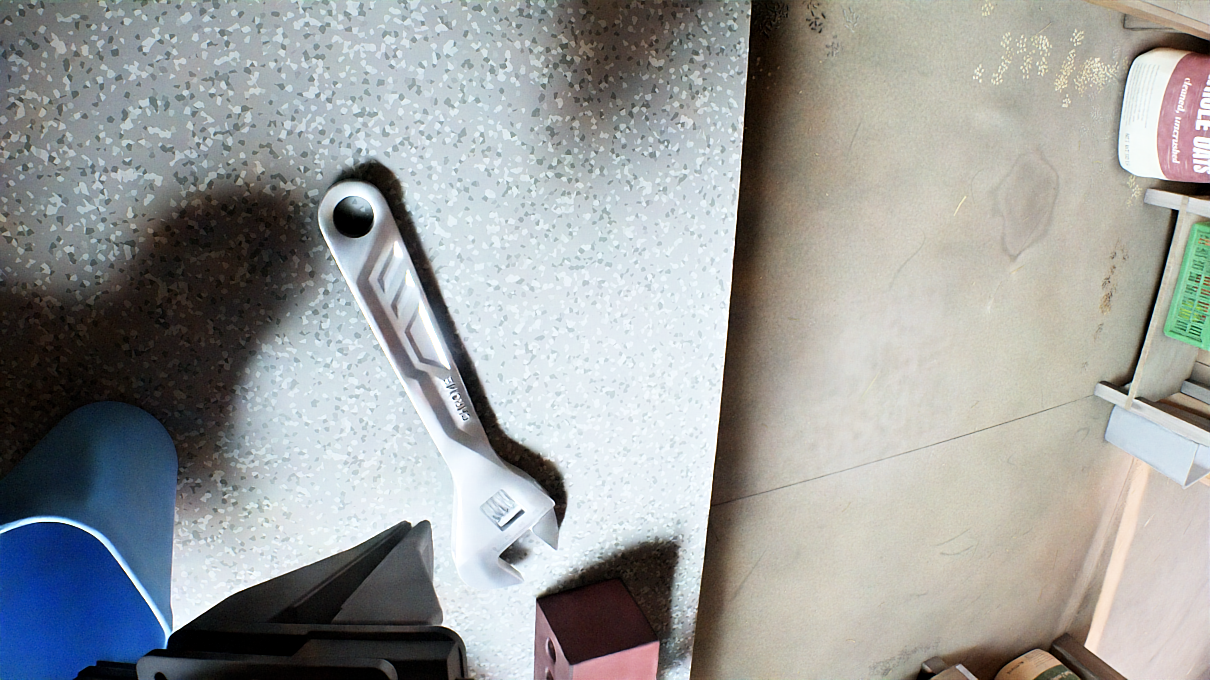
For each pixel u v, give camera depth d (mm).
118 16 200
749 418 1608
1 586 182
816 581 1948
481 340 293
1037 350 2011
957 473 2054
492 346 296
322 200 240
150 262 230
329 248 255
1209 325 1898
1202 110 1566
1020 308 1900
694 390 347
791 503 1776
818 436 1726
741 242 1427
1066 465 2360
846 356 1666
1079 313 2048
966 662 2608
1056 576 2688
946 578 2266
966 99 1541
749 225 1420
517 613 354
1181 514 3178
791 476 1738
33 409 229
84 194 214
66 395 232
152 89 212
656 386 337
